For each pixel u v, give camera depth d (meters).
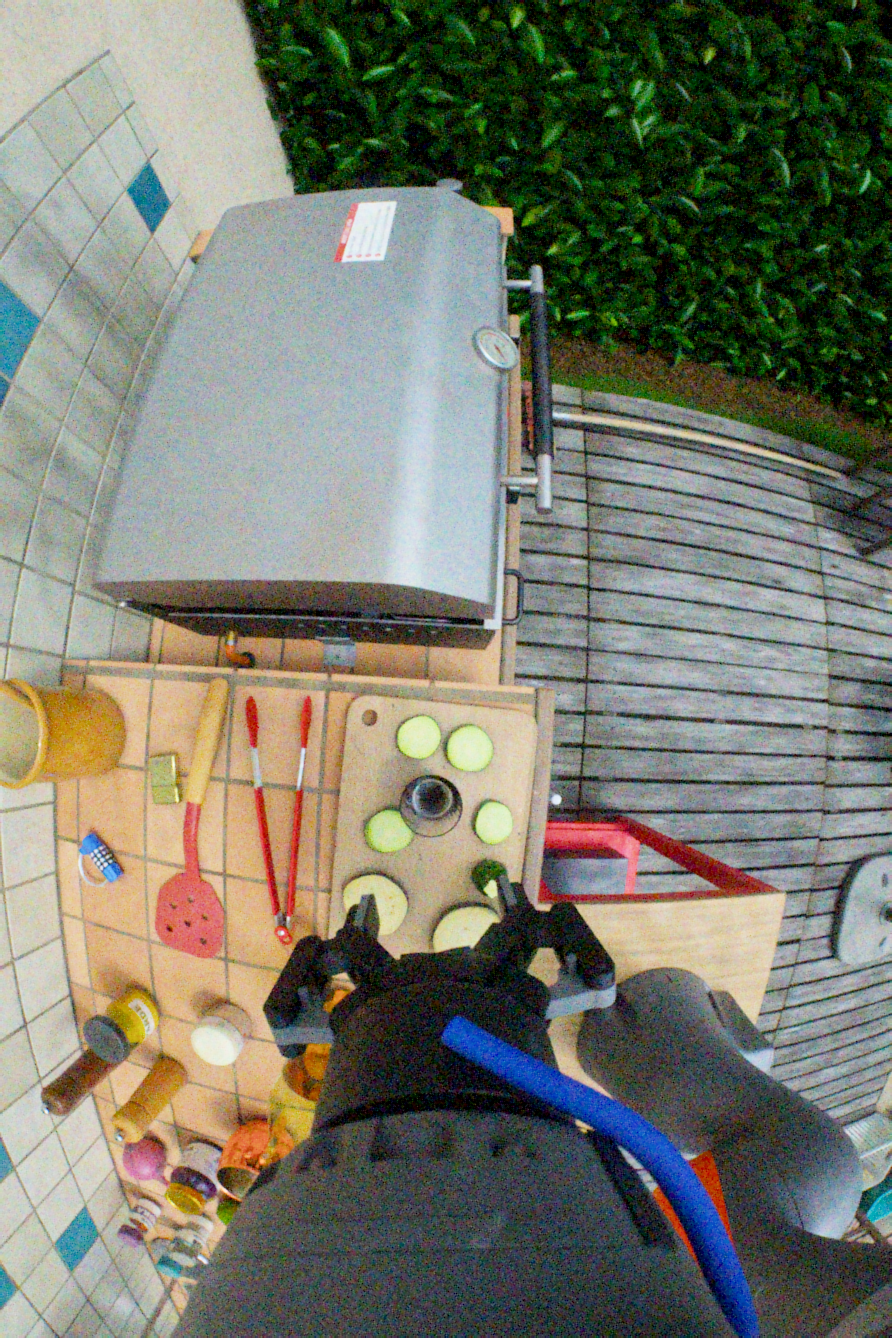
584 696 1.392
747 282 1.018
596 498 1.427
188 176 0.491
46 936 0.466
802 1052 1.270
